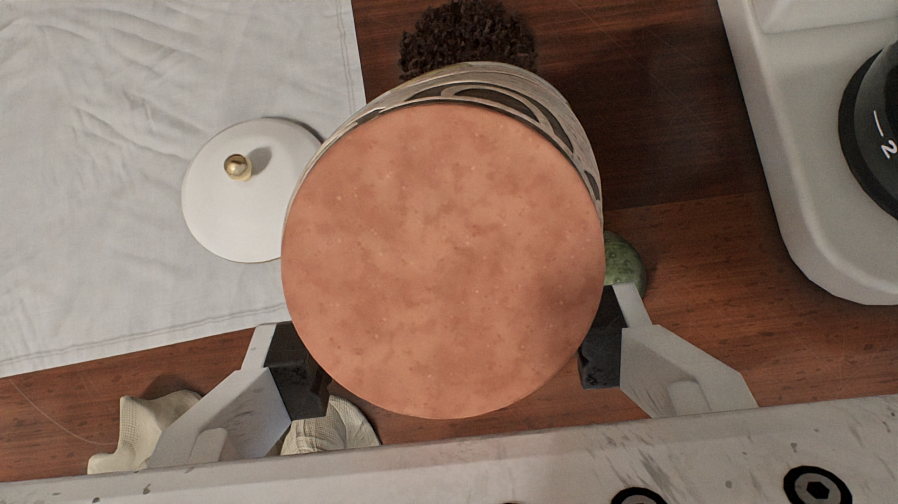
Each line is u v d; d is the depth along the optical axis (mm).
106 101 448
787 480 86
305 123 433
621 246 347
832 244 344
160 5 467
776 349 374
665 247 395
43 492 103
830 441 90
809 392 366
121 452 348
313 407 142
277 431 140
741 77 406
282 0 461
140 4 469
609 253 342
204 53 454
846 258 342
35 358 402
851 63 372
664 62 429
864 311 376
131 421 352
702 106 418
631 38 435
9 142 445
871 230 345
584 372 136
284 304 400
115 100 448
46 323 407
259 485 98
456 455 98
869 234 344
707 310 383
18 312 411
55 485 104
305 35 452
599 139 417
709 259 391
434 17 442
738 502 85
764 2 366
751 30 386
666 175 407
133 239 419
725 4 415
